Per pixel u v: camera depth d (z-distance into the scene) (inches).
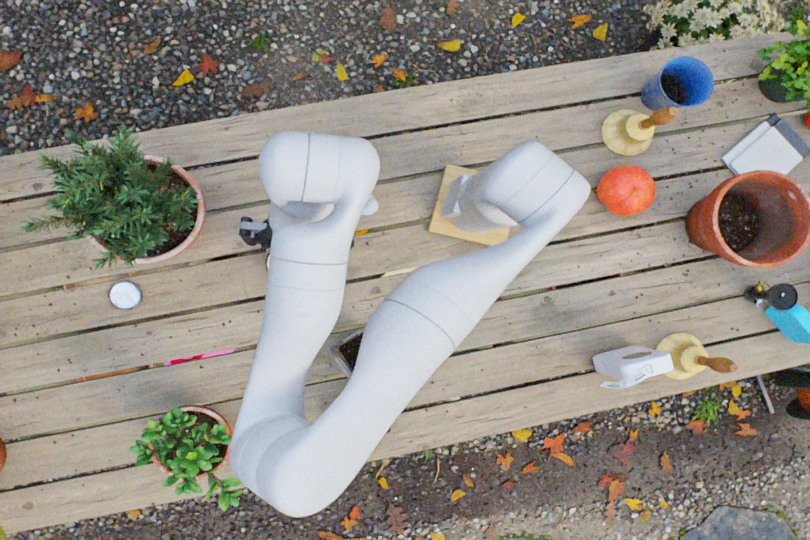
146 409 43.73
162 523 74.48
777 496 81.87
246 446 28.42
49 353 43.14
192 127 44.14
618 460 79.67
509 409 46.12
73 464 43.24
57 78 73.62
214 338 44.20
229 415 44.26
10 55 72.91
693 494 80.48
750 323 47.93
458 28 78.24
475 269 31.00
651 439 80.11
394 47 77.45
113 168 31.94
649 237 47.20
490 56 78.52
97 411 43.42
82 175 30.32
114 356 43.55
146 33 74.54
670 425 80.51
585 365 46.68
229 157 44.37
